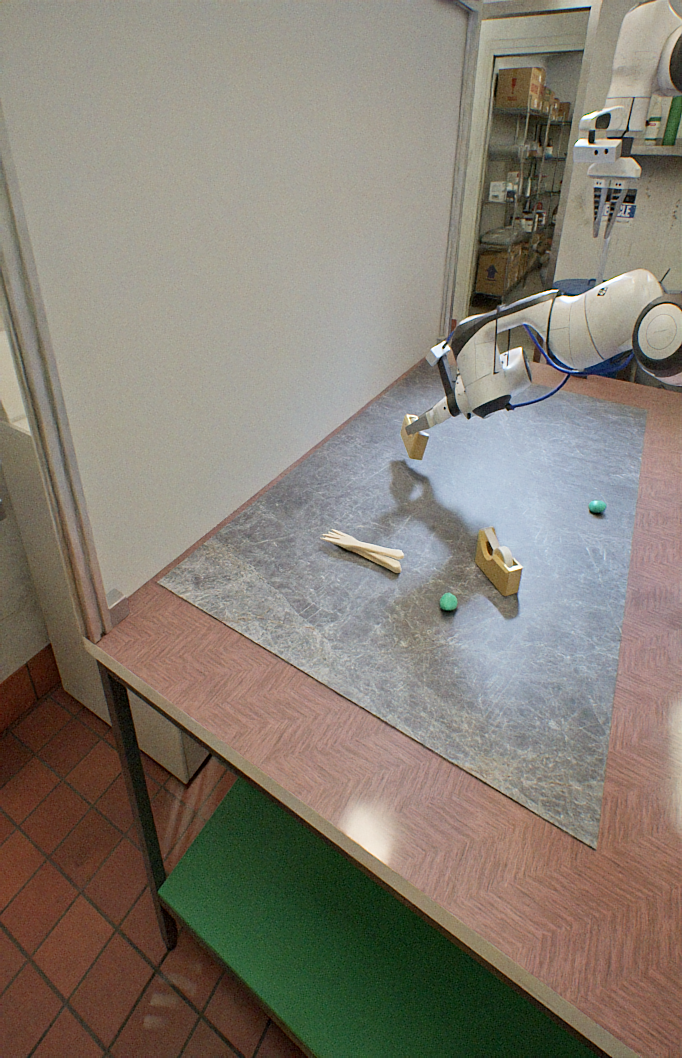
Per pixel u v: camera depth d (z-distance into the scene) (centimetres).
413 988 109.3
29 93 66.9
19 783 168.7
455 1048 102.2
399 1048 102.0
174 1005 126.0
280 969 111.5
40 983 128.9
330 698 82.6
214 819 136.0
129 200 82.6
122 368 88.1
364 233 151.0
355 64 129.1
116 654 89.0
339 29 120.5
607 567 109.3
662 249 341.8
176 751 161.3
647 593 103.5
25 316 68.6
